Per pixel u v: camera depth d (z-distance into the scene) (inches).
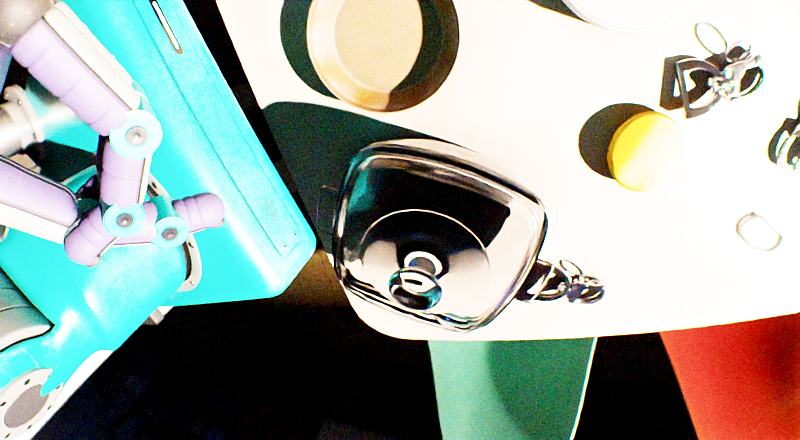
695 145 9.31
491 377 28.56
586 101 10.29
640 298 13.34
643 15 7.34
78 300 6.34
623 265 12.88
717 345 19.91
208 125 8.26
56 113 8.83
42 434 101.34
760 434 13.75
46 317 6.13
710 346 20.10
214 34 44.75
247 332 90.88
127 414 145.04
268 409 87.75
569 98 10.47
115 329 7.28
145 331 134.08
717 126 8.62
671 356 20.02
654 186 10.20
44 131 9.79
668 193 10.60
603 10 7.76
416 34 11.06
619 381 53.69
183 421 179.38
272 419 84.59
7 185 2.55
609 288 13.73
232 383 123.41
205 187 8.13
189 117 7.83
